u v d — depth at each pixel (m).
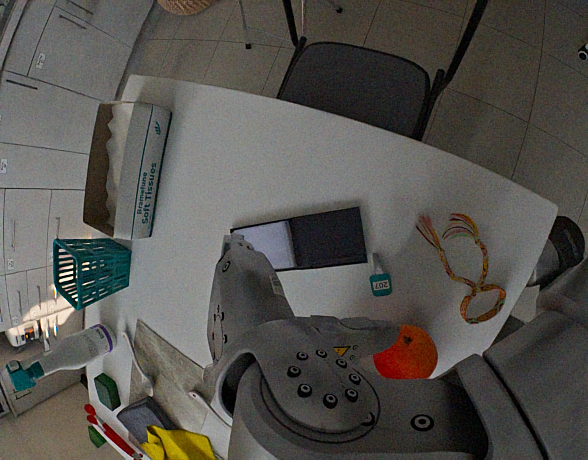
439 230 0.254
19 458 0.873
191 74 1.208
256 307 0.116
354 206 0.284
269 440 0.052
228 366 0.088
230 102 0.326
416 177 0.258
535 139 0.720
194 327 0.380
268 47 1.053
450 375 0.079
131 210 0.341
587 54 0.524
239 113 0.323
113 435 0.529
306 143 0.296
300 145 0.299
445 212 0.250
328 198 0.293
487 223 0.235
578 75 0.596
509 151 0.766
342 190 0.287
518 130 0.743
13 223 0.936
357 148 0.277
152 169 0.357
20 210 0.983
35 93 0.835
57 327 1.513
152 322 0.416
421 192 0.257
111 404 0.473
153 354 0.424
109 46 1.070
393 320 0.278
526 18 0.646
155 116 0.331
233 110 0.326
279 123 0.306
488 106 0.776
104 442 1.291
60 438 1.252
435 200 0.253
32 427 1.173
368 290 0.285
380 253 0.278
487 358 0.061
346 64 0.535
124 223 0.336
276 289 0.132
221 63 1.142
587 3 0.477
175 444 0.412
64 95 0.983
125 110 0.347
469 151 0.822
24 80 0.754
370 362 0.290
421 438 0.051
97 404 0.564
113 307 0.457
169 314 0.398
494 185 0.229
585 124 0.619
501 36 0.709
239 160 0.328
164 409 0.437
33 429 1.164
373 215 0.277
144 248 0.404
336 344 0.134
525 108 0.720
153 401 0.439
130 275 0.425
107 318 0.471
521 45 0.682
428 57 0.833
